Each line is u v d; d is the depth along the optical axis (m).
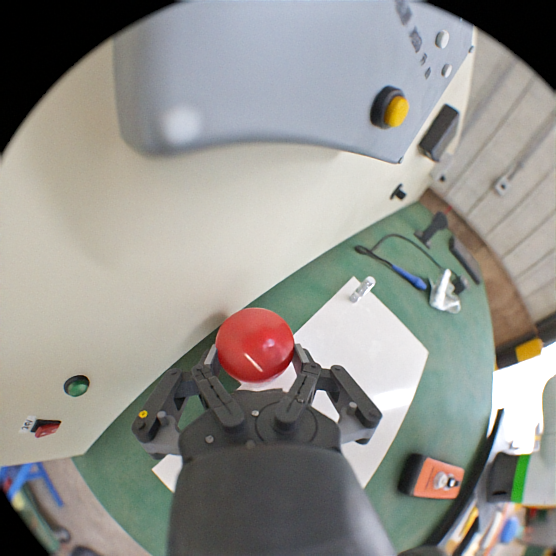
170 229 0.071
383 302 0.311
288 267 0.243
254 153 0.071
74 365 0.053
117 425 0.117
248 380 0.138
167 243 0.076
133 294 0.076
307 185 0.128
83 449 0.073
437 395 0.257
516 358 0.669
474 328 0.410
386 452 0.192
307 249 0.245
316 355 0.228
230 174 0.073
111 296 0.063
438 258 0.522
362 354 0.248
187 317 0.140
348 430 0.084
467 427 0.245
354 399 0.098
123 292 0.069
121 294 0.068
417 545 0.112
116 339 0.081
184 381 0.101
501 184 0.465
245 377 0.137
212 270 0.125
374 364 0.246
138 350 0.107
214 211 0.086
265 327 0.156
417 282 0.355
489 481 0.157
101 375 0.079
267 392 0.100
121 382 0.105
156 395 0.077
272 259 0.190
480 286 0.627
